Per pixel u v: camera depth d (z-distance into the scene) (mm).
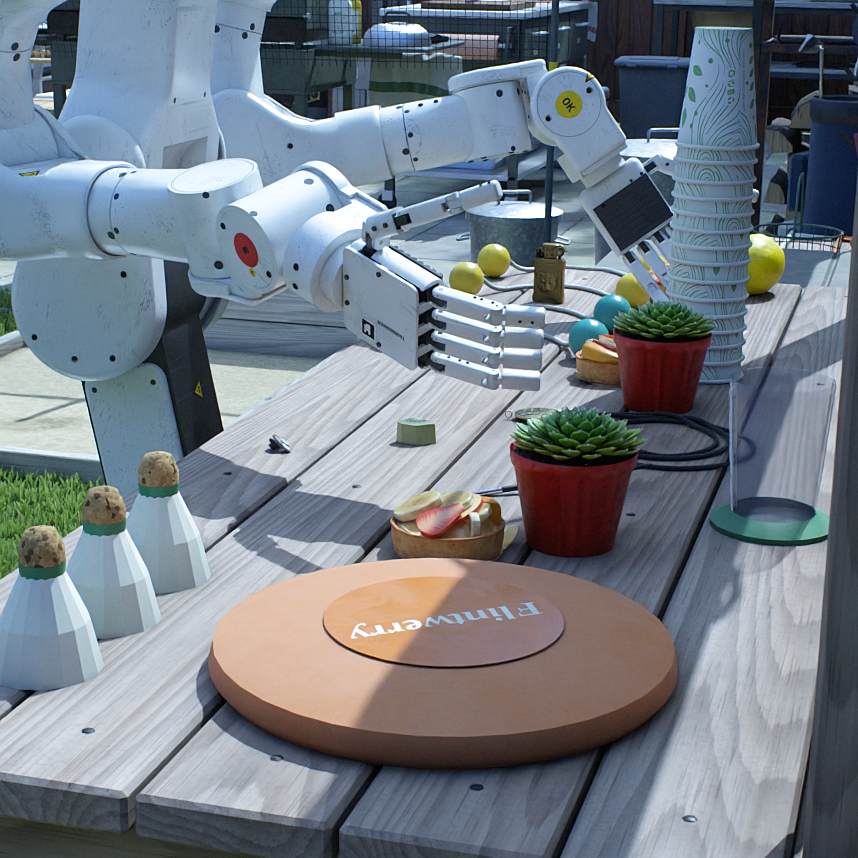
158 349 1807
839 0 10614
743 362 1801
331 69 6057
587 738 925
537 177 9281
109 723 958
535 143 9003
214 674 993
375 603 1050
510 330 1301
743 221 1680
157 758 921
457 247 7155
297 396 1640
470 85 1941
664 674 983
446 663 965
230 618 1047
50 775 898
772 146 5313
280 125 1932
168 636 1077
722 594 1161
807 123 5269
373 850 849
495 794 886
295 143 1936
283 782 894
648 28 11850
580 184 9056
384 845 846
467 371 1332
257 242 1388
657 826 857
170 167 1836
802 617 1124
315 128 1943
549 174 5136
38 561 998
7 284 6260
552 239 5811
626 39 11927
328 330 5012
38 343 1775
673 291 1711
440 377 1719
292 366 4942
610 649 993
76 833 956
